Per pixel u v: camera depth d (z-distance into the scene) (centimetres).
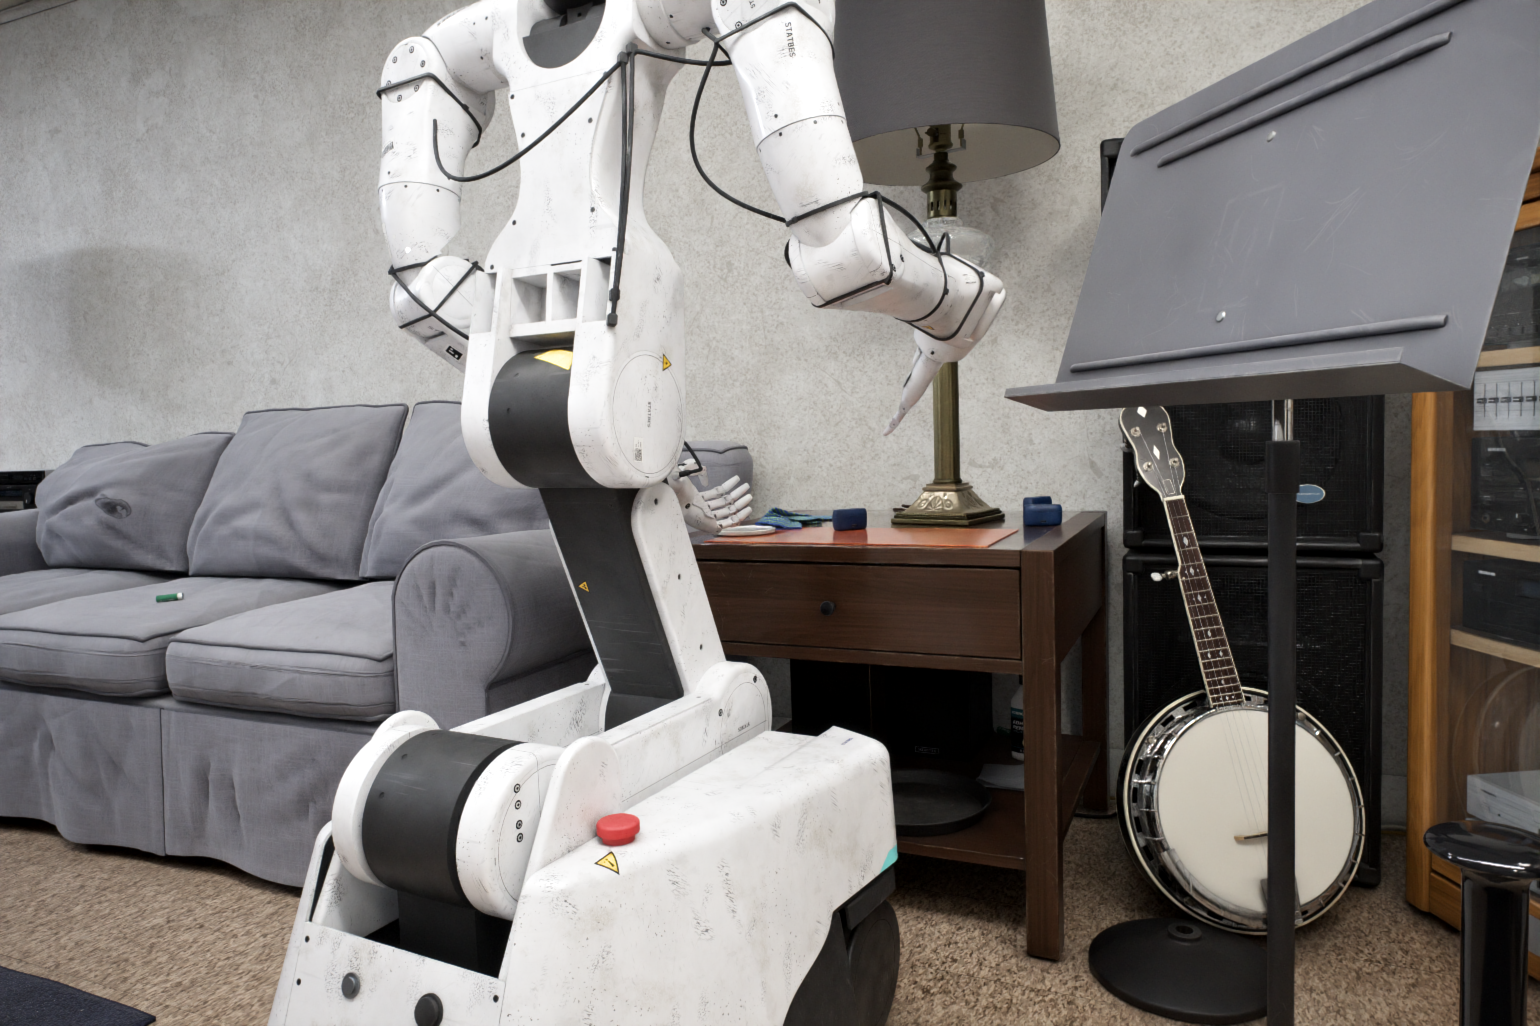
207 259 296.6
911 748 188.6
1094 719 193.6
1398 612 179.8
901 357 213.2
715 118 226.4
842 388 219.2
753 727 126.9
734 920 96.3
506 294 109.9
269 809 169.7
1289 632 87.7
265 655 168.5
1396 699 181.0
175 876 179.6
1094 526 176.3
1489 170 63.4
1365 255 71.5
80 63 312.7
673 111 230.5
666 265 109.8
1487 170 63.6
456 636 149.6
